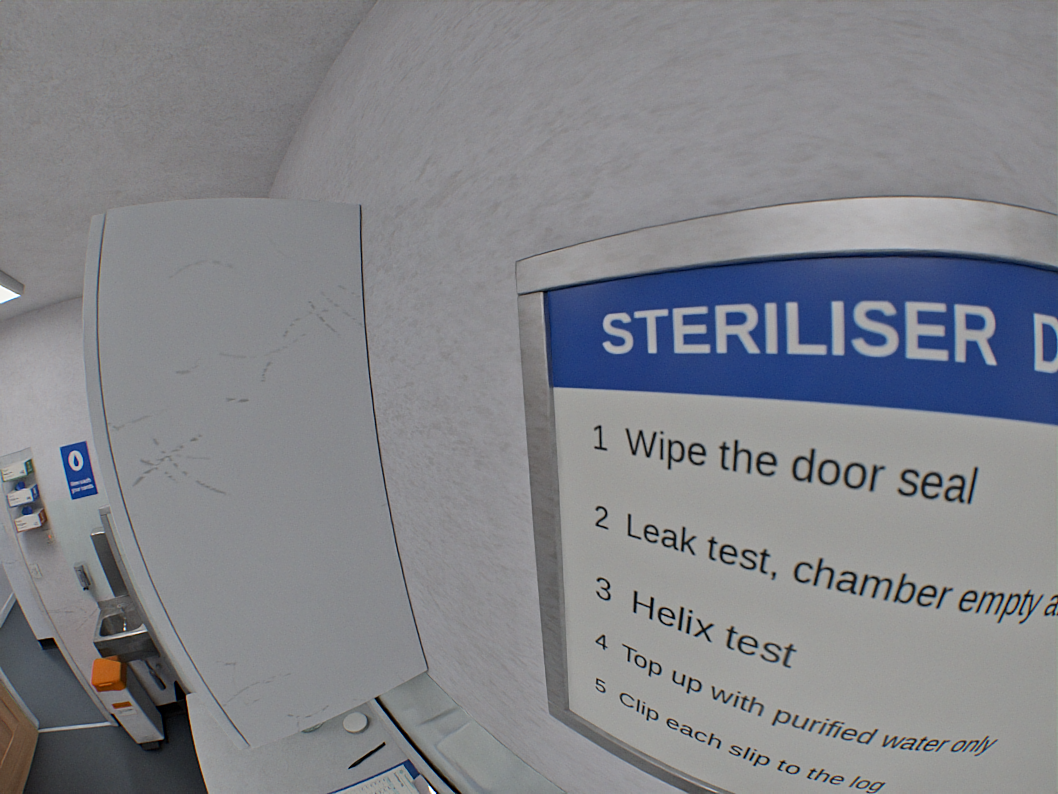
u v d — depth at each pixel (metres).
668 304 0.152
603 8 0.139
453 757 0.541
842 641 0.114
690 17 0.113
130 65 0.167
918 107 0.066
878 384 0.101
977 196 0.062
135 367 0.227
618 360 0.174
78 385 1.016
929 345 0.086
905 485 0.097
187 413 0.269
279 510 0.338
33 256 0.397
